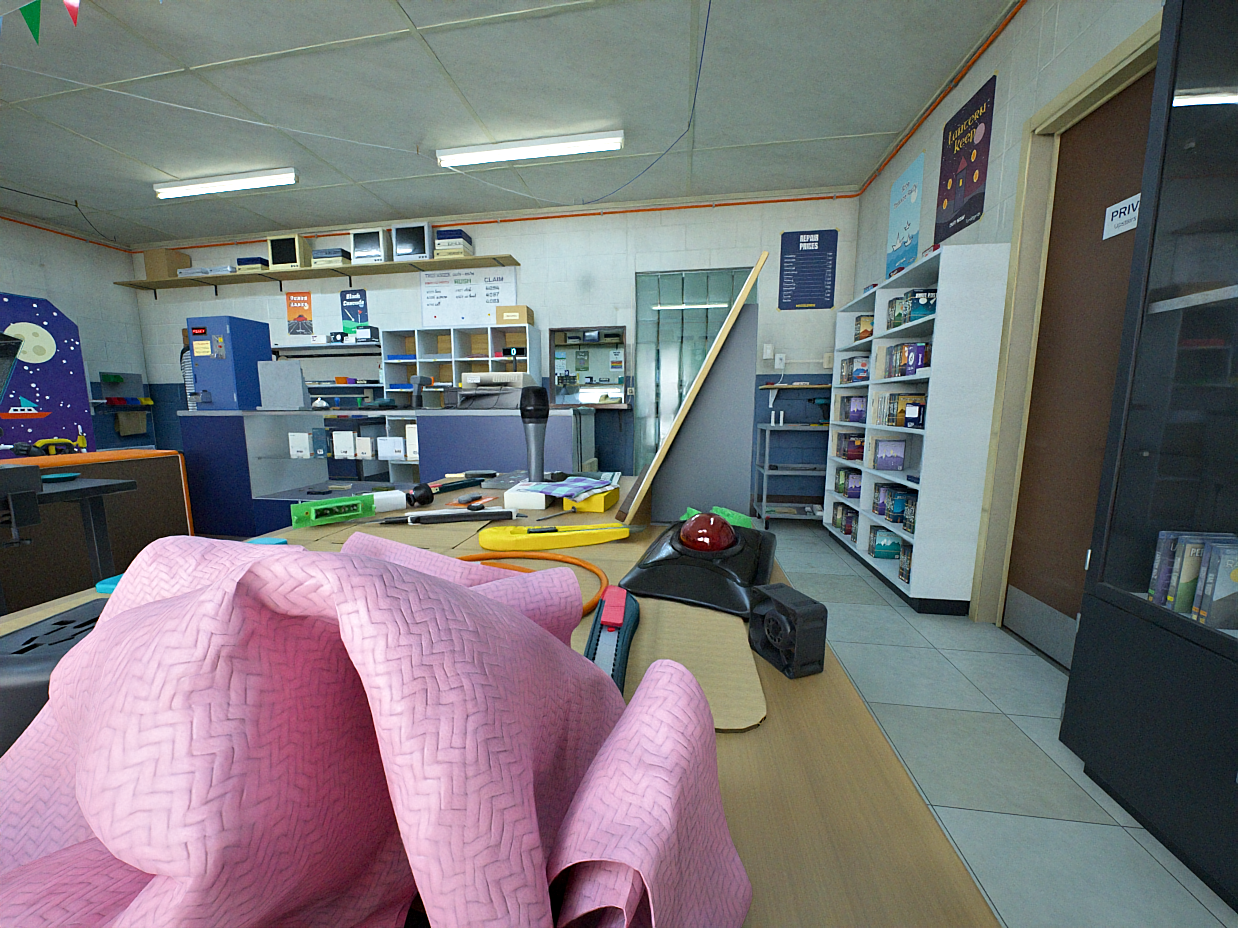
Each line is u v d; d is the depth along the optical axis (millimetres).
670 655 270
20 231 3841
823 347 3670
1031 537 1812
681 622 311
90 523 1296
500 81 2342
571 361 9363
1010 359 1859
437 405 4234
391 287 4226
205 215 3946
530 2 1874
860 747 199
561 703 137
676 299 7246
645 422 6676
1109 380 1487
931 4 1868
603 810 94
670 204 3717
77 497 1182
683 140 2878
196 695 76
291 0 1846
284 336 4488
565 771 147
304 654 97
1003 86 1897
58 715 100
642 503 704
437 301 4155
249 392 2552
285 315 4454
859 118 2642
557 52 2148
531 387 745
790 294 3655
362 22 1963
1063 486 1663
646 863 81
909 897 137
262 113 2573
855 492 3002
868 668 1669
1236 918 823
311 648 99
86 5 1837
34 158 2977
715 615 321
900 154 2823
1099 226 1529
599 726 172
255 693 82
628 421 4022
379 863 133
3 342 3461
